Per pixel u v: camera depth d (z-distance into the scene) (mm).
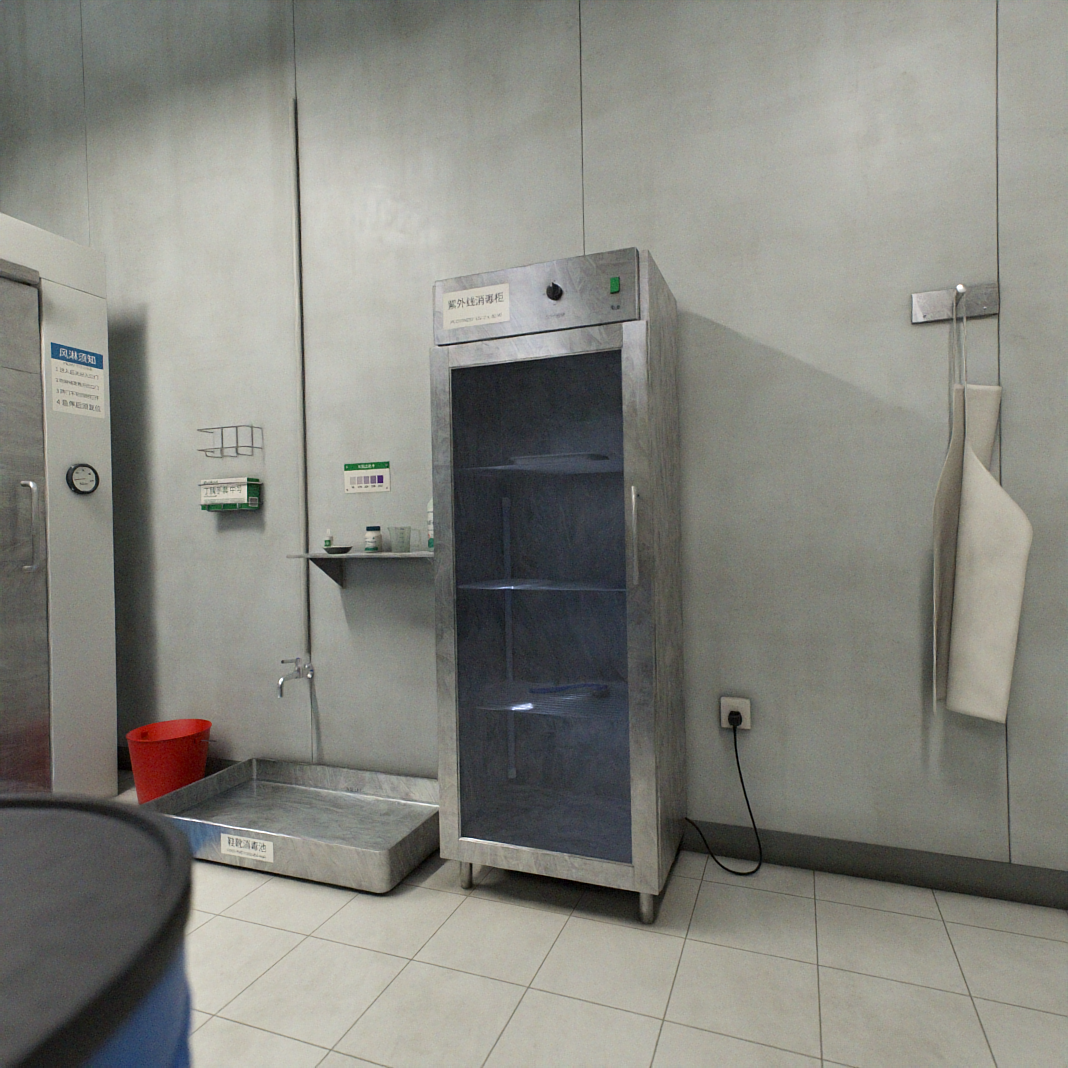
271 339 2752
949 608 1897
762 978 1565
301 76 2683
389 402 2558
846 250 1996
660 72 2184
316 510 2683
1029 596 1846
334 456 2650
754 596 2097
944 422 1912
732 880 1993
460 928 1781
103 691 2716
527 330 1830
